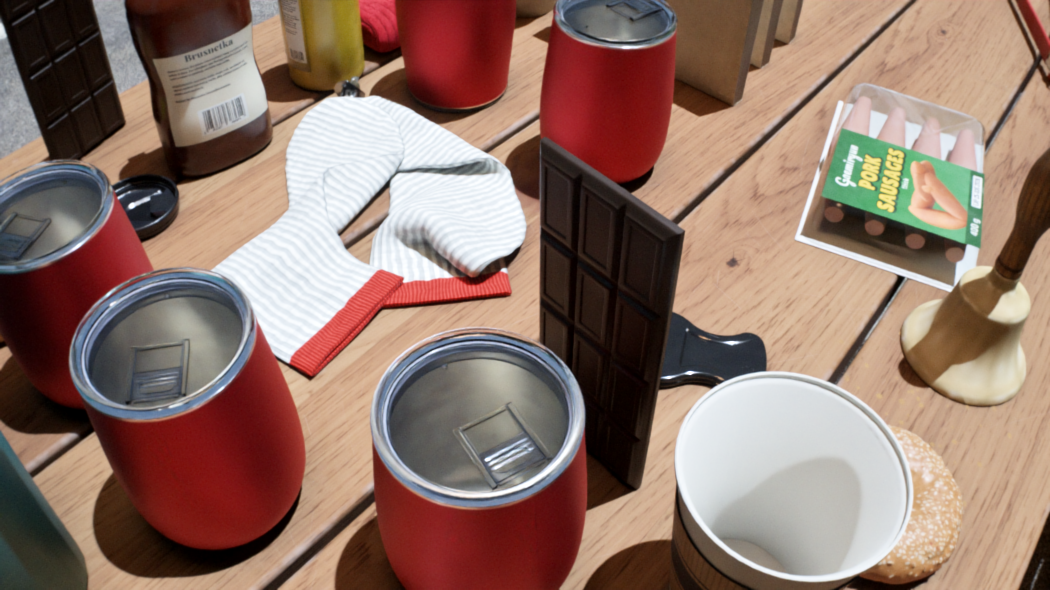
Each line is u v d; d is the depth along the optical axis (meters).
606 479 0.427
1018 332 0.452
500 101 0.659
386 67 0.689
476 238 0.518
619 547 0.400
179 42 0.507
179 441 0.317
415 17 0.589
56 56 0.537
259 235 0.524
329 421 0.444
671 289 0.319
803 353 0.491
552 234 0.357
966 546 0.402
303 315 0.490
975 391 0.463
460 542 0.303
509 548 0.309
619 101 0.529
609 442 0.413
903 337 0.497
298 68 0.646
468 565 0.313
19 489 0.308
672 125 0.646
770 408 0.343
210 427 0.321
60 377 0.402
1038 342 0.503
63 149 0.573
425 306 0.505
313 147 0.597
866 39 0.768
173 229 0.544
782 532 0.383
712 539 0.282
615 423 0.400
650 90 0.531
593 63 0.515
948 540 0.379
